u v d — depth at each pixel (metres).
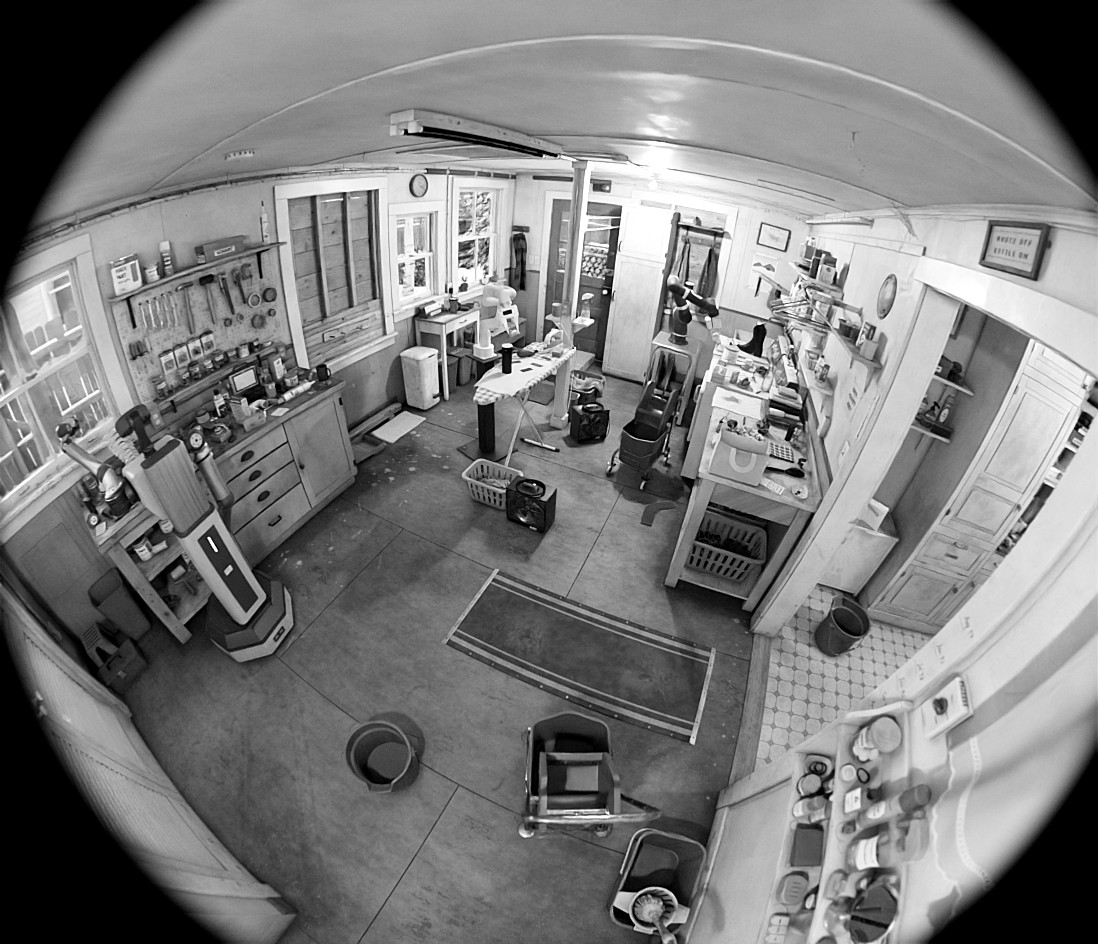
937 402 1.924
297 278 2.479
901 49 0.236
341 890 0.928
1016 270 0.544
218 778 1.136
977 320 1.578
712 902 0.921
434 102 0.929
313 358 2.839
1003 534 1.632
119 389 1.400
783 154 1.125
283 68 0.436
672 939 0.602
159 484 1.109
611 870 1.190
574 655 2.089
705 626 2.295
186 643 1.646
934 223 0.991
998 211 0.588
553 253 4.874
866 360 1.439
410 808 1.322
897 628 2.246
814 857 0.600
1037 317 0.480
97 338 1.181
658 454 3.399
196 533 1.309
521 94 0.879
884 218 1.511
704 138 1.204
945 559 1.898
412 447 3.493
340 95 0.708
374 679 1.814
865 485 1.545
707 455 2.150
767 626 2.193
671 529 2.965
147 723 1.173
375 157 2.207
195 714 1.345
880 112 0.459
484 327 2.886
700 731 1.756
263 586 1.855
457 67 0.629
